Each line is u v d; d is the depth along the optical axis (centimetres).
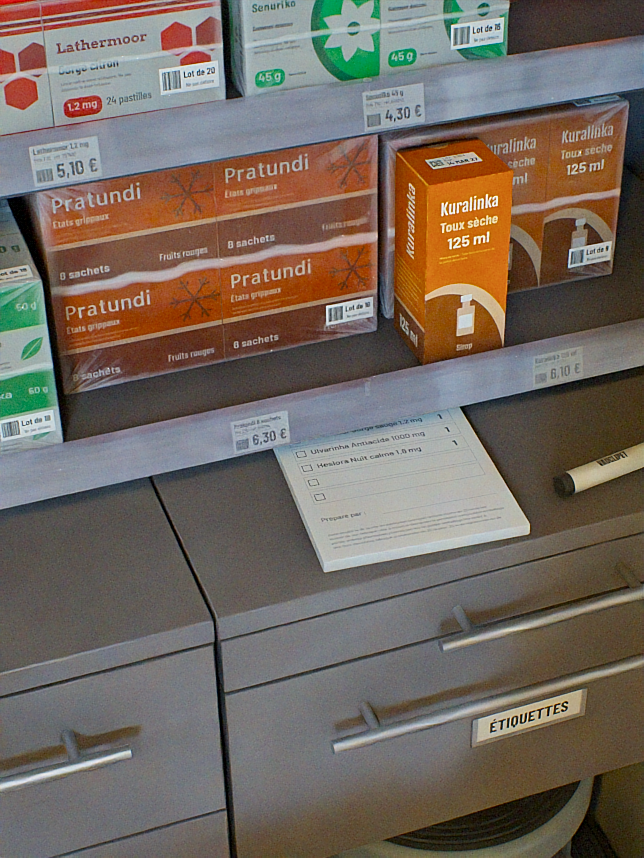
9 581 105.0
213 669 104.2
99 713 102.8
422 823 121.0
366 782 116.0
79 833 108.4
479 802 122.0
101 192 100.6
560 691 118.0
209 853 114.3
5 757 102.0
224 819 112.8
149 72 91.0
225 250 106.2
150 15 89.1
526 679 115.9
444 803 120.6
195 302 107.6
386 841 130.6
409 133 108.5
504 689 115.6
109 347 107.2
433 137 108.4
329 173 105.7
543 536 107.9
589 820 158.5
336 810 116.6
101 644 99.8
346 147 105.1
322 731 111.2
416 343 110.5
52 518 110.5
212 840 113.6
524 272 117.6
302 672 107.7
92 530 109.3
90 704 102.1
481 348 111.0
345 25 93.7
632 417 119.5
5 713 99.9
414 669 111.0
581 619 114.3
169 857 113.0
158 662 102.1
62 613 102.3
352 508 109.4
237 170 103.2
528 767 121.8
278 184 104.8
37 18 87.0
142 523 109.9
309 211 106.8
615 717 122.1
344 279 110.9
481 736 117.6
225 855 115.0
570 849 154.9
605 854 155.0
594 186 115.4
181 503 111.7
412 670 111.0
